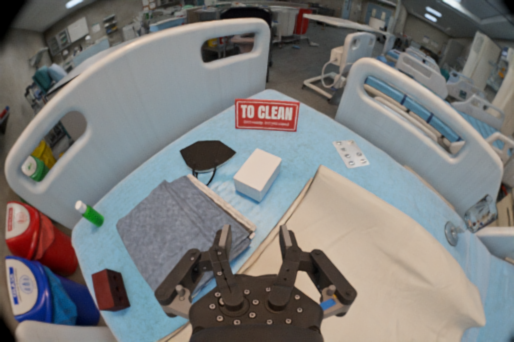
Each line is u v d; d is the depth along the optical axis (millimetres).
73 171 295
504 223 408
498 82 835
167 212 308
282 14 2514
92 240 296
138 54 289
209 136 491
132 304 237
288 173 428
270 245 325
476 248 285
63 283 463
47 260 492
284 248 156
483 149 248
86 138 296
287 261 128
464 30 1741
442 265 215
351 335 211
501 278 166
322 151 473
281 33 3056
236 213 352
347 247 320
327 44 3667
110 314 211
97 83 250
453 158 355
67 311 360
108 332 207
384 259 282
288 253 143
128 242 266
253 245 330
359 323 227
